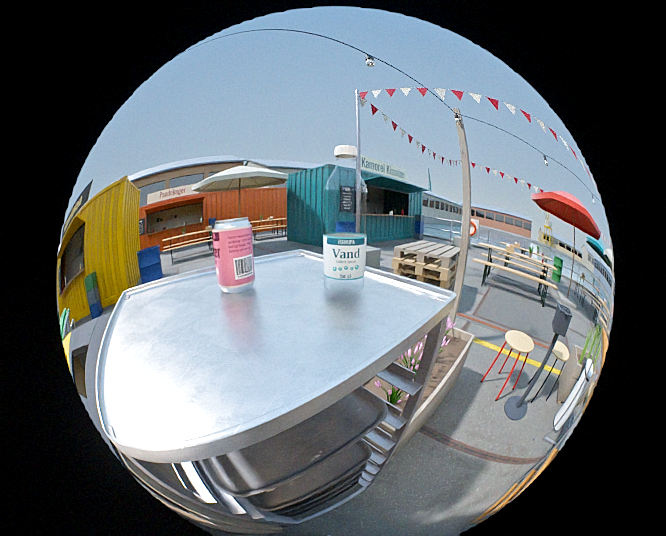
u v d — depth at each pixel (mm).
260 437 103
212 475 191
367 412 419
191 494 69
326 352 194
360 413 417
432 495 511
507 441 654
